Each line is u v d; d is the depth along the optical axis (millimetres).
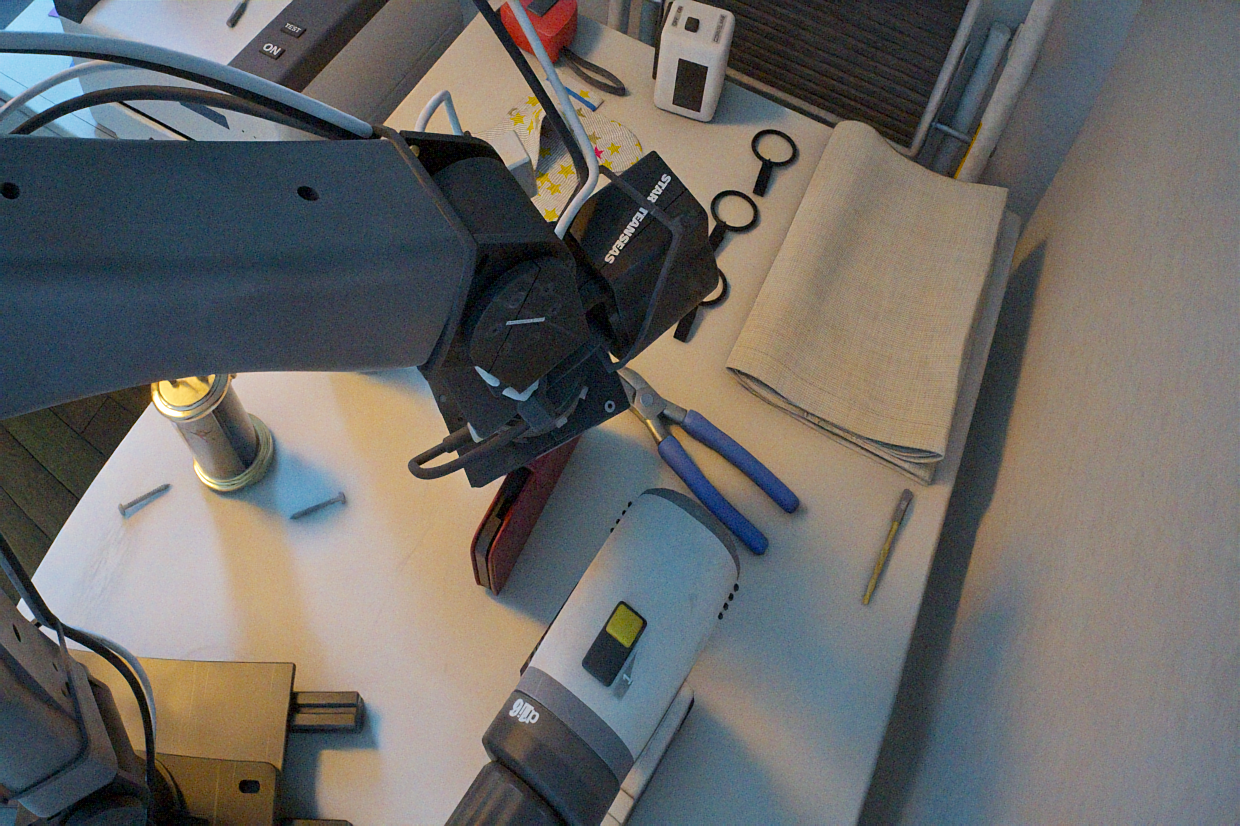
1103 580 411
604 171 373
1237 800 220
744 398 682
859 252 748
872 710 571
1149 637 335
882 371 690
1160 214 514
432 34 920
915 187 795
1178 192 488
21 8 1292
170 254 209
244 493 611
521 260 297
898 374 687
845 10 835
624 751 337
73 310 190
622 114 828
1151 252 511
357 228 254
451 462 378
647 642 347
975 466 765
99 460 1401
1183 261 447
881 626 599
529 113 805
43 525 1333
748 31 901
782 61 903
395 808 520
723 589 372
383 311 264
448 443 428
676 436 660
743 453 641
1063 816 342
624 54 870
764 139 826
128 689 512
